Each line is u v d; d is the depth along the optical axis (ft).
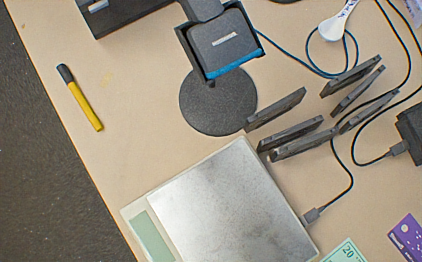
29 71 5.841
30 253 5.338
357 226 2.424
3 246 5.355
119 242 5.367
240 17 1.782
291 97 2.363
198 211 2.298
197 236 2.271
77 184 5.519
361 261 2.381
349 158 2.505
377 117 2.554
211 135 2.520
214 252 2.253
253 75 2.612
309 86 2.596
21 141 5.640
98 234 5.388
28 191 5.503
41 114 5.713
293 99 2.383
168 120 2.560
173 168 2.503
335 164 2.499
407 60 2.629
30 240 5.372
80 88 2.605
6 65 5.865
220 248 2.257
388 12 2.697
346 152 2.513
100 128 2.518
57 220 5.425
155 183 2.486
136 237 2.297
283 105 2.384
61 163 5.576
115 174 2.498
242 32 1.789
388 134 2.532
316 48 2.646
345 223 2.429
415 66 2.620
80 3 2.262
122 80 2.613
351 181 2.462
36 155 5.600
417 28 2.675
